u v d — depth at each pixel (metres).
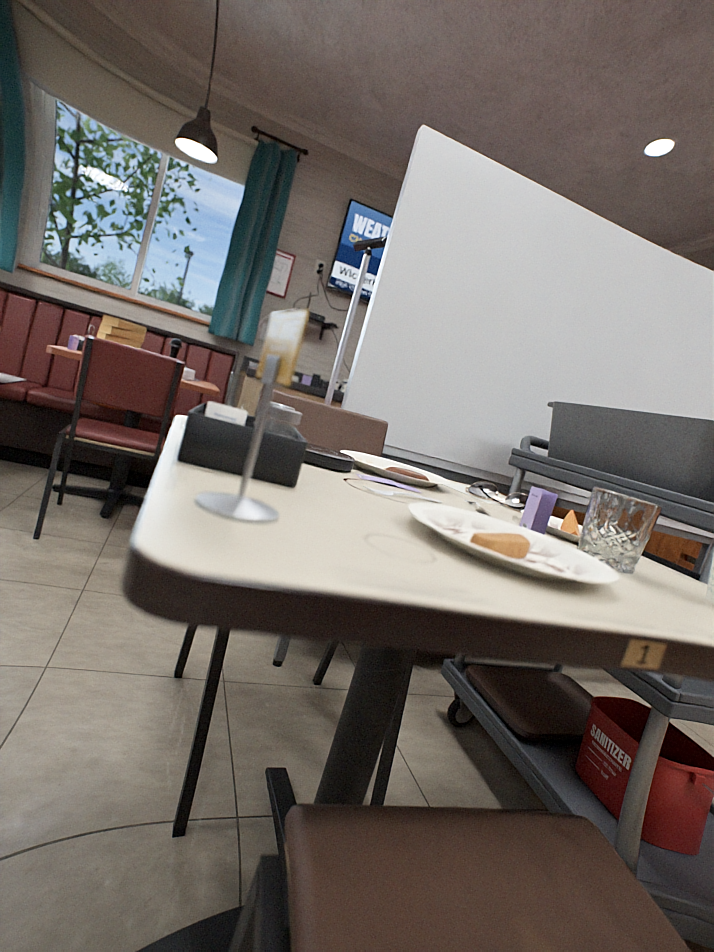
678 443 1.018
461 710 1.482
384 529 0.477
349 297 3.708
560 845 0.546
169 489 0.405
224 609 0.268
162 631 1.572
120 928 0.802
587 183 3.137
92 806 0.935
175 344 2.355
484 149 3.090
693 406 1.827
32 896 0.824
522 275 1.521
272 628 0.279
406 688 1.091
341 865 0.444
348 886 0.429
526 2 2.161
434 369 1.497
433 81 2.628
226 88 3.183
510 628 0.331
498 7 2.196
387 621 0.301
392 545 0.426
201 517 0.355
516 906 0.468
